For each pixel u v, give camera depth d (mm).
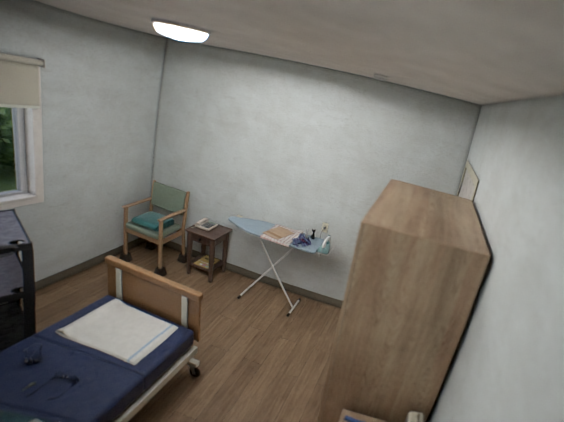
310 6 758
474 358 1352
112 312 2376
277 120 3867
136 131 3774
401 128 3718
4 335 2336
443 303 1585
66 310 2875
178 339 2350
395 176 3829
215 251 4324
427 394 1705
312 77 3723
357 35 1047
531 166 1337
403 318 1626
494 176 2018
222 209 4184
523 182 1394
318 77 3715
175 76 3918
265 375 2895
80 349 2020
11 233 2170
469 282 1549
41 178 2808
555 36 524
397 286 1595
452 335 1614
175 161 4143
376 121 3735
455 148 3690
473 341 1450
